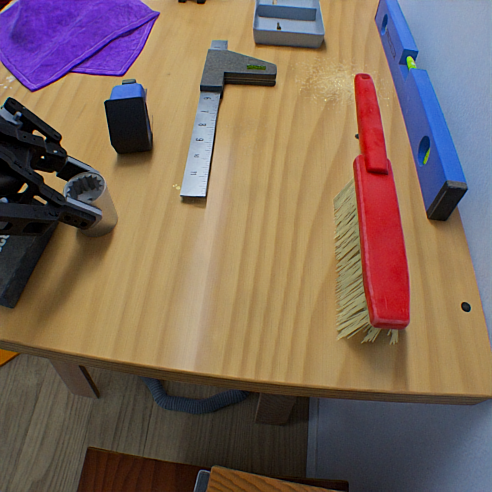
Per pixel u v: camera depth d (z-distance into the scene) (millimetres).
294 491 280
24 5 534
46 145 313
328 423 864
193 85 495
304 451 1003
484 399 286
